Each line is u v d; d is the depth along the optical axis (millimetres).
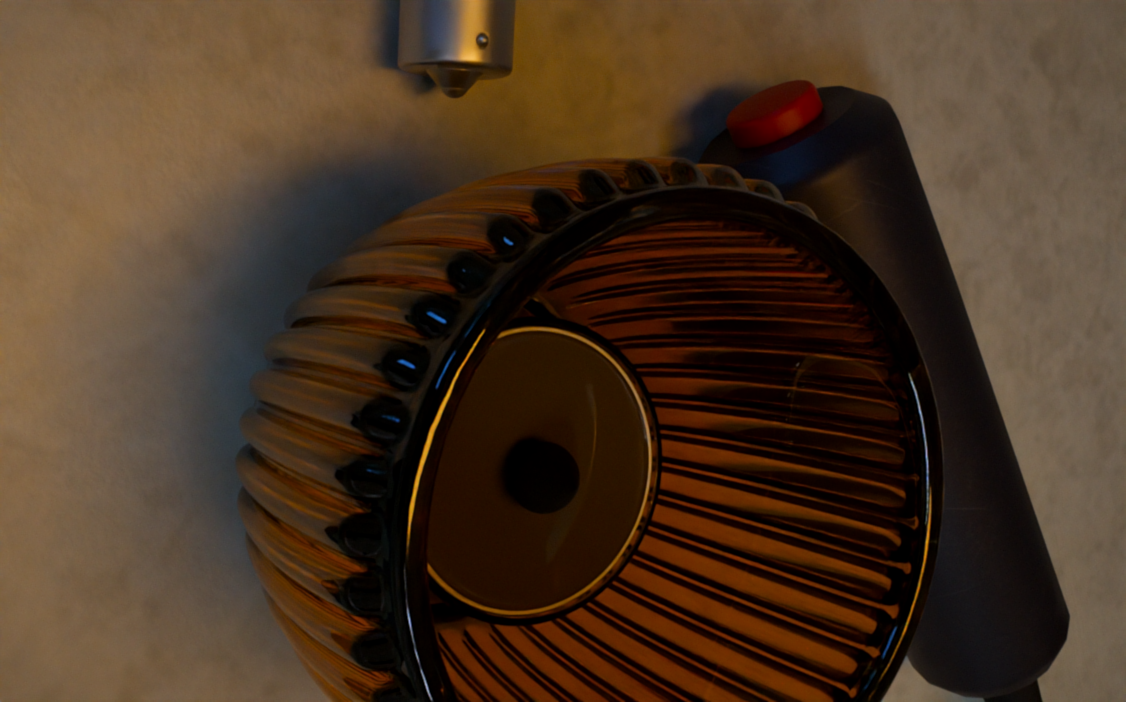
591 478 186
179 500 193
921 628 240
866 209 207
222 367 195
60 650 187
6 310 180
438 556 176
